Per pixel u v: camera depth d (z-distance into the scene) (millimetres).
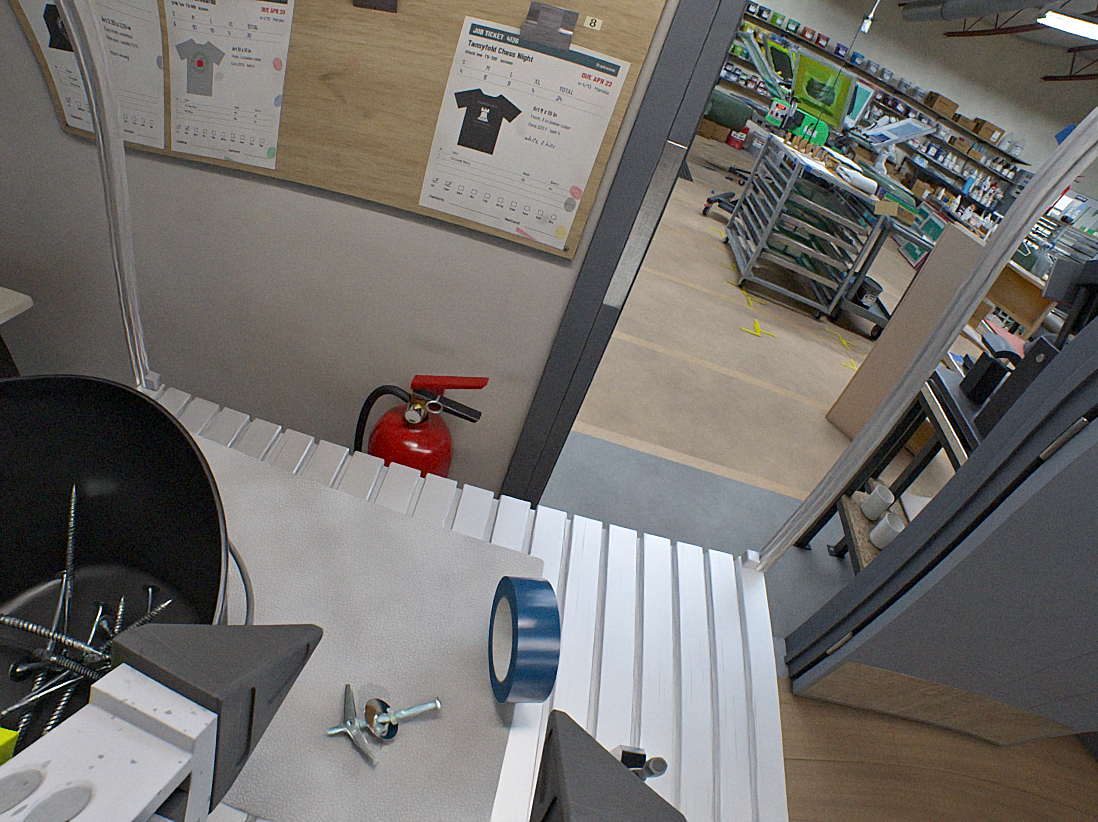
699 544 1834
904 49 6670
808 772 1271
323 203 809
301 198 806
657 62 621
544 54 632
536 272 841
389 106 696
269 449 656
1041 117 6842
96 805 63
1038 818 1316
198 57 655
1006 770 1397
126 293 552
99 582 440
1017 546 956
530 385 972
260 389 1068
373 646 508
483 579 602
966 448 1219
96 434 379
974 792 1316
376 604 542
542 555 653
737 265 3883
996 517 956
